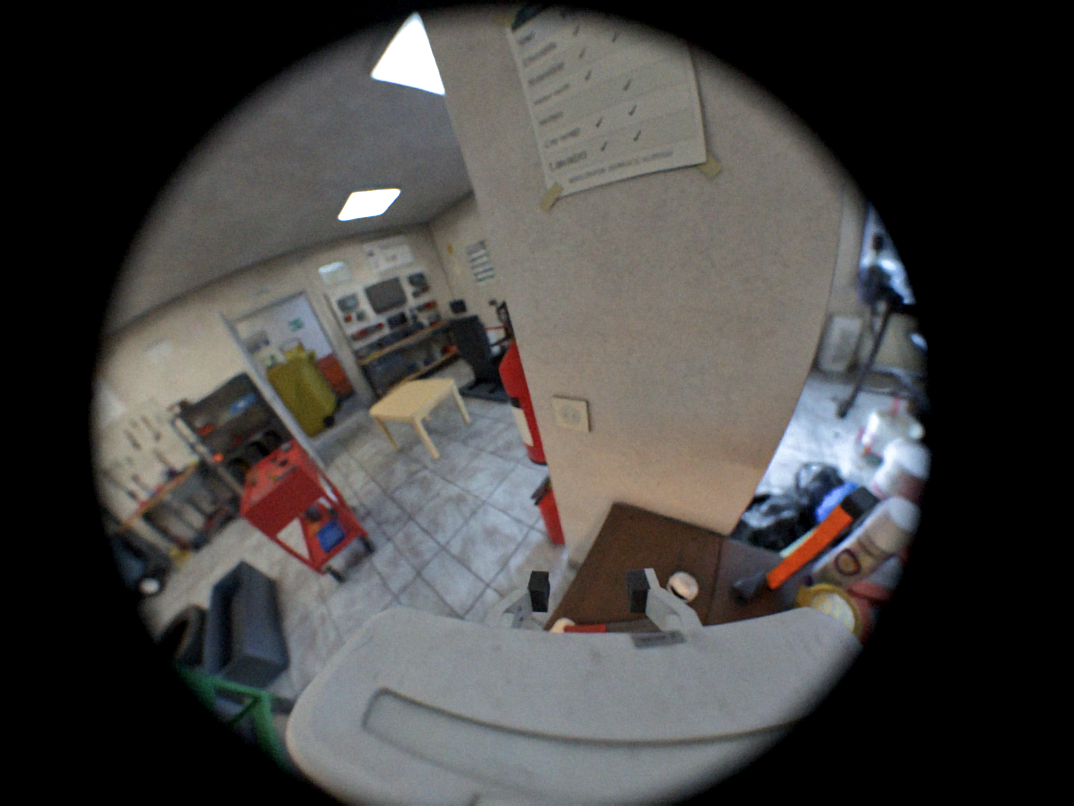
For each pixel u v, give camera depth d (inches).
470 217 129.31
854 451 35.17
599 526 28.93
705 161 6.33
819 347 63.17
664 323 12.14
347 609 43.26
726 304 9.52
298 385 126.54
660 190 8.32
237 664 24.06
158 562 56.32
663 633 2.61
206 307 71.14
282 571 54.64
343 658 2.52
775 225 6.25
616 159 8.37
